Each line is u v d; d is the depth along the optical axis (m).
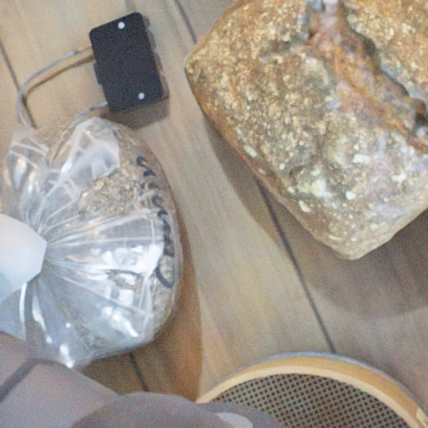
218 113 0.575
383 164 0.536
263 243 0.629
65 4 0.659
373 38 0.523
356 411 0.613
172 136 0.642
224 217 0.635
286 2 0.543
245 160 0.590
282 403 0.625
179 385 0.645
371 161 0.535
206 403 0.185
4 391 0.123
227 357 0.637
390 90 0.531
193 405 0.123
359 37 0.527
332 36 0.534
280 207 0.626
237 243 0.633
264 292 0.630
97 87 0.654
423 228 0.604
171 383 0.647
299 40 0.534
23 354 0.126
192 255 0.641
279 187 0.567
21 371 0.125
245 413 0.183
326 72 0.523
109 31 0.638
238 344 0.635
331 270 0.619
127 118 0.650
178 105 0.641
